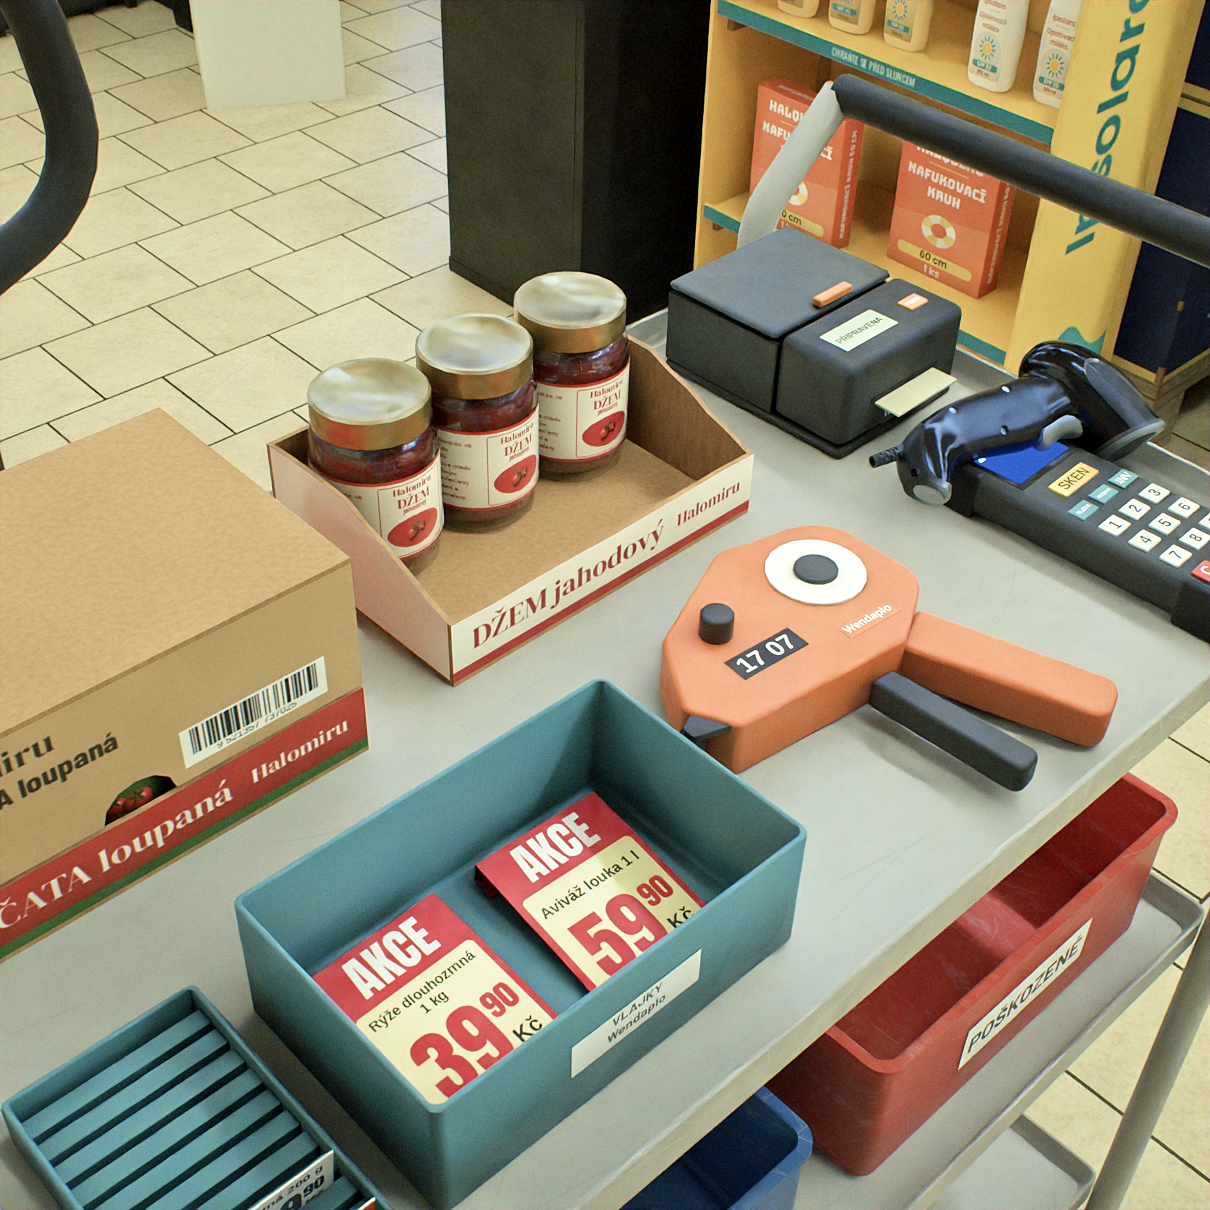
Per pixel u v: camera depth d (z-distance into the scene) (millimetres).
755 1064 647
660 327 1099
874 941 716
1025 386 953
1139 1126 1243
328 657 743
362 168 3288
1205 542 895
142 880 730
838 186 2359
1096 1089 1678
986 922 1127
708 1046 671
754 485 977
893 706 803
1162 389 2471
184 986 687
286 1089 623
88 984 686
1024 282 2129
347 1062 610
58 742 653
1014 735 818
